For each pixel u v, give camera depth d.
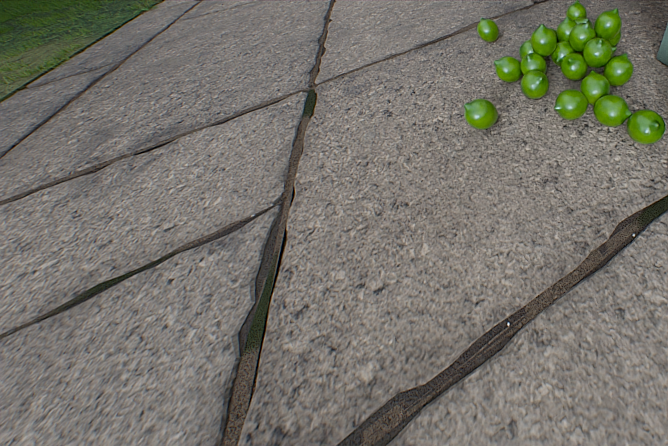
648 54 0.448
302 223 0.298
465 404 0.184
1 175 0.416
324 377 0.203
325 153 0.370
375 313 0.229
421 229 0.277
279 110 0.454
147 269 0.284
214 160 0.385
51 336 0.245
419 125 0.389
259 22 0.775
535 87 0.359
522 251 0.250
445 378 0.197
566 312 0.214
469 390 0.189
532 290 0.227
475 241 0.262
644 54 0.449
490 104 0.347
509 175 0.311
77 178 0.391
